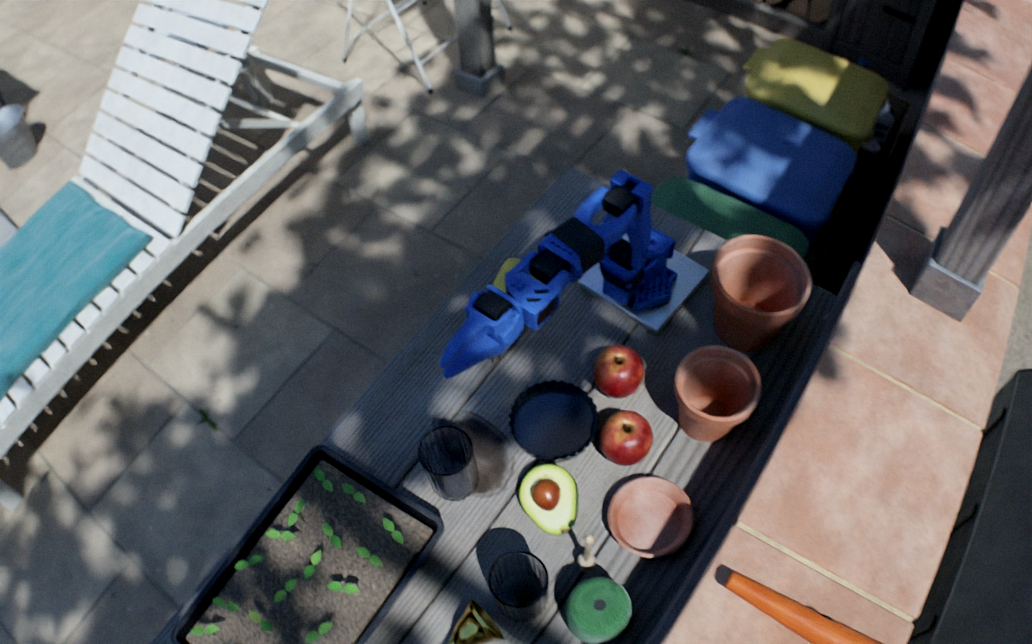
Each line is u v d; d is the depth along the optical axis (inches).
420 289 86.56
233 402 78.87
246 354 82.41
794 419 32.08
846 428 31.67
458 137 101.36
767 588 26.77
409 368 40.86
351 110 95.27
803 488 30.20
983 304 35.17
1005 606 31.46
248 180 83.37
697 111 103.42
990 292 35.61
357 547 32.37
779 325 37.82
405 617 33.13
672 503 35.57
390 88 108.77
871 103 72.81
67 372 70.59
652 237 41.10
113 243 74.99
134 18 80.73
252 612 30.59
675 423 38.35
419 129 102.77
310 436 76.29
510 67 110.40
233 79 73.43
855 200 92.68
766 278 40.41
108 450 75.70
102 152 82.98
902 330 34.47
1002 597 31.98
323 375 80.47
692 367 36.56
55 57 126.04
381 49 115.12
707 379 37.80
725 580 28.16
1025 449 37.60
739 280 41.00
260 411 78.30
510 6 121.06
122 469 74.35
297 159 100.64
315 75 95.74
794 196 64.68
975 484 40.24
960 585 34.52
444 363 28.70
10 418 65.38
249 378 80.57
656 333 41.25
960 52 48.76
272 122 86.86
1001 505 36.22
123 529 70.31
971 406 31.82
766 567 28.34
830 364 33.59
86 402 79.37
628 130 101.01
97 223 77.05
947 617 33.64
